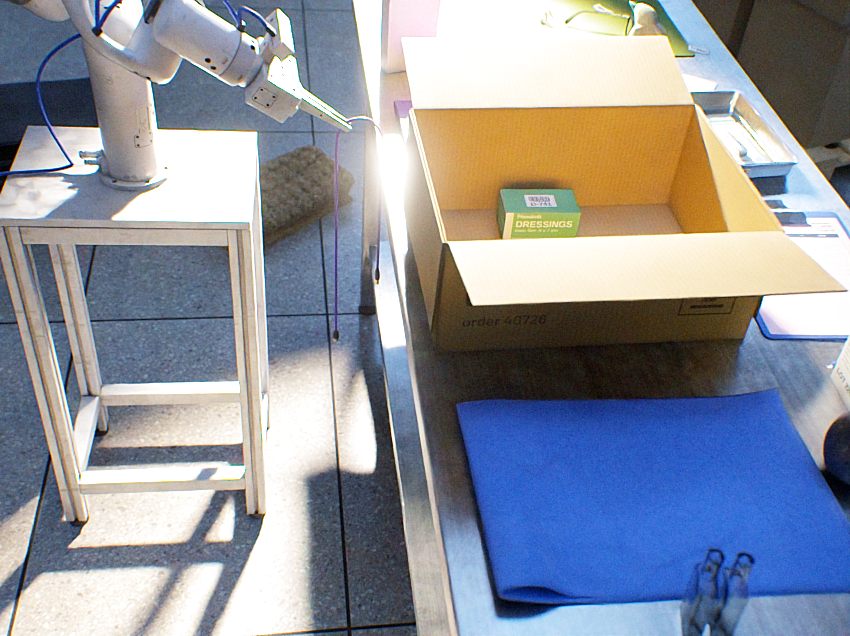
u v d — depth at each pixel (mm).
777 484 1283
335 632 2100
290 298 2903
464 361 1418
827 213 1765
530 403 1350
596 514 1223
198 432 2489
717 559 1061
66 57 3879
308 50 4088
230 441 2473
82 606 2111
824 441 1290
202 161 1913
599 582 1149
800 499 1267
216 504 2326
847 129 3495
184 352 2701
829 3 3219
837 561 1200
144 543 2235
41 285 2868
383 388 2649
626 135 1653
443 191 1669
